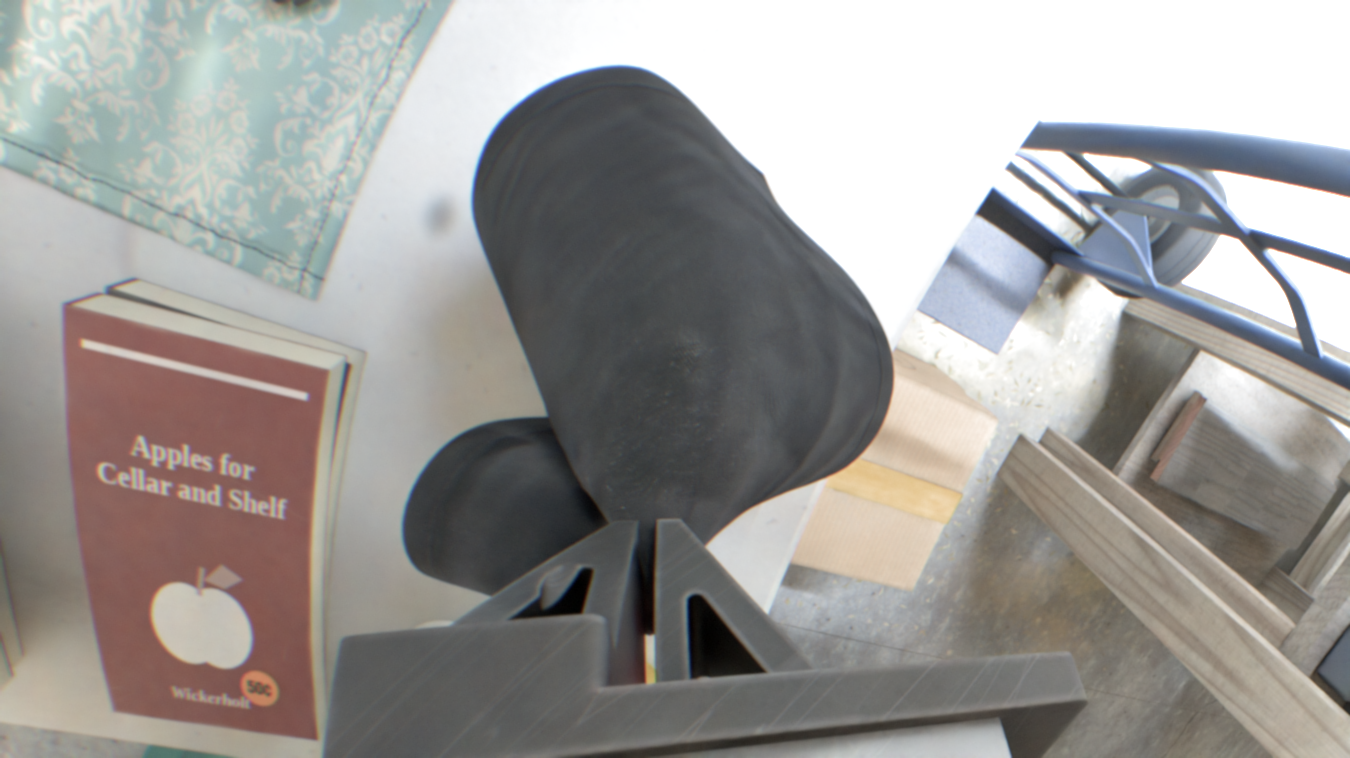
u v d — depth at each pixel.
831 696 0.069
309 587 0.152
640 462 0.094
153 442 0.082
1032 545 1.370
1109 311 1.125
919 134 0.241
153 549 0.094
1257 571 1.527
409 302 0.152
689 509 0.105
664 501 0.097
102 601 0.082
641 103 0.105
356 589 0.190
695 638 0.100
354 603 0.192
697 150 0.115
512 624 0.053
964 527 1.247
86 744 0.310
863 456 0.791
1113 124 0.372
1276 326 0.919
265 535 0.130
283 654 0.153
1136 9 0.769
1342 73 1.007
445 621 0.228
